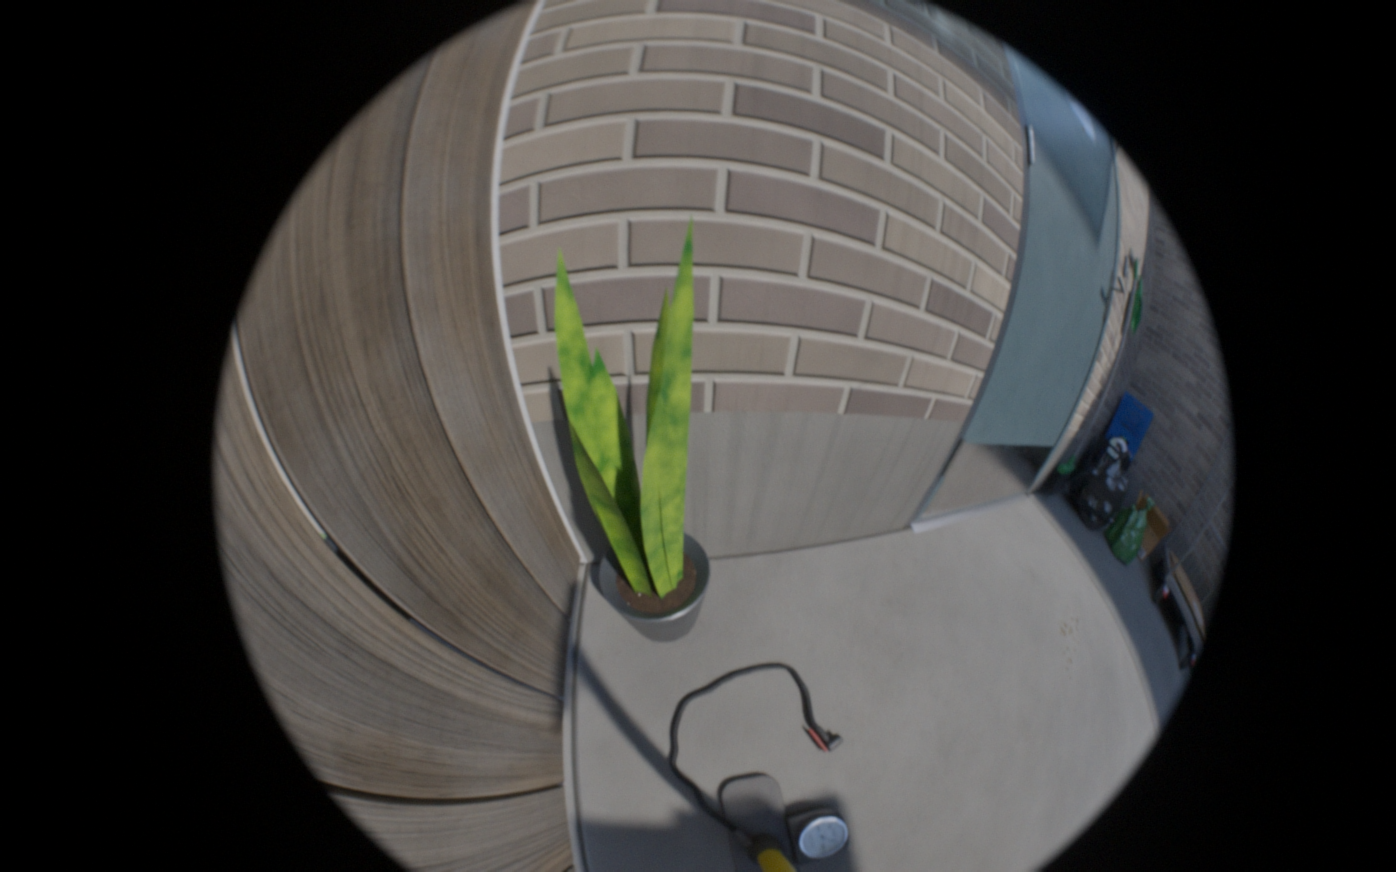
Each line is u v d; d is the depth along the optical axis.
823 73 0.089
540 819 0.106
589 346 0.300
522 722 0.186
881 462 0.507
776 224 0.241
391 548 0.100
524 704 0.206
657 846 0.150
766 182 0.206
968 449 0.545
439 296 0.131
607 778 0.236
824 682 0.393
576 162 0.155
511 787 0.108
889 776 0.231
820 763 0.274
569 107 0.099
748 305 0.302
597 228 0.215
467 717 0.115
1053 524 0.698
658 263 0.255
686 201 0.213
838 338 0.341
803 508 0.551
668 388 0.203
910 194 0.205
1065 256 0.203
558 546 0.419
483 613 0.195
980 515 0.744
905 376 0.391
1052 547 0.599
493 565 0.232
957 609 0.483
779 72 0.095
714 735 0.320
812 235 0.251
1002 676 0.320
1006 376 0.420
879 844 0.123
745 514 0.532
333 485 0.055
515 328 0.261
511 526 0.281
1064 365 0.414
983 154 0.122
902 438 0.476
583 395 0.241
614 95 0.103
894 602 0.518
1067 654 0.279
